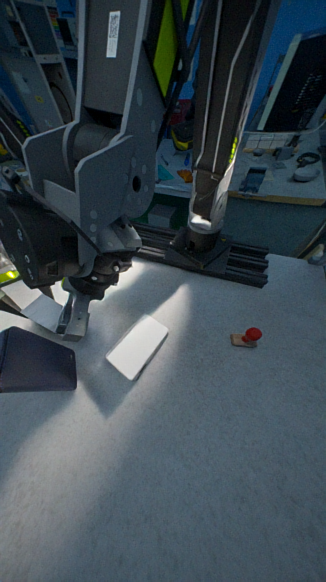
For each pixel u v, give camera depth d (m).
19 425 0.278
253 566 0.204
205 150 0.257
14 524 0.226
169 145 1.701
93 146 0.117
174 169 1.350
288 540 0.213
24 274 0.130
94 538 0.215
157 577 0.202
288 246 0.957
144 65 0.104
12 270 0.285
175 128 1.433
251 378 0.304
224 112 0.211
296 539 0.213
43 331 0.373
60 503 0.231
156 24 0.098
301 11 1.743
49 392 0.302
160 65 0.107
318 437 0.259
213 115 0.223
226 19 0.176
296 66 1.084
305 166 0.921
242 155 1.078
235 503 0.225
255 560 0.206
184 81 0.123
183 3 0.105
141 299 0.415
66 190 0.121
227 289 0.424
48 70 1.314
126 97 0.107
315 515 0.222
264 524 0.217
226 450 0.250
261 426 0.265
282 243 0.956
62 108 1.443
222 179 0.281
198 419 0.271
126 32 0.104
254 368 0.313
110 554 0.209
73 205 0.121
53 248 0.113
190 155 1.513
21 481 0.244
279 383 0.298
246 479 0.235
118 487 0.234
